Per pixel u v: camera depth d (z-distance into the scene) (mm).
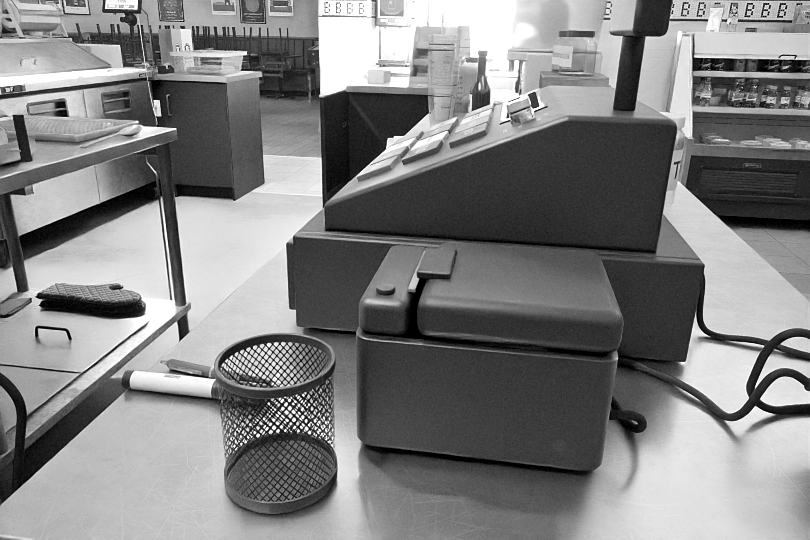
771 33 4343
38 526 422
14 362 1943
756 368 525
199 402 563
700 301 713
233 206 4661
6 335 2108
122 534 416
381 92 3776
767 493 467
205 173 4749
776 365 649
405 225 659
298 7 12151
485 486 467
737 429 542
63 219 4261
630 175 606
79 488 456
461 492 460
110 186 4134
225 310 746
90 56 4426
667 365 644
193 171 4759
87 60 4337
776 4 4564
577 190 619
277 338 475
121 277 3310
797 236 4244
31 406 1723
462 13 6011
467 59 2889
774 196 4266
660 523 436
